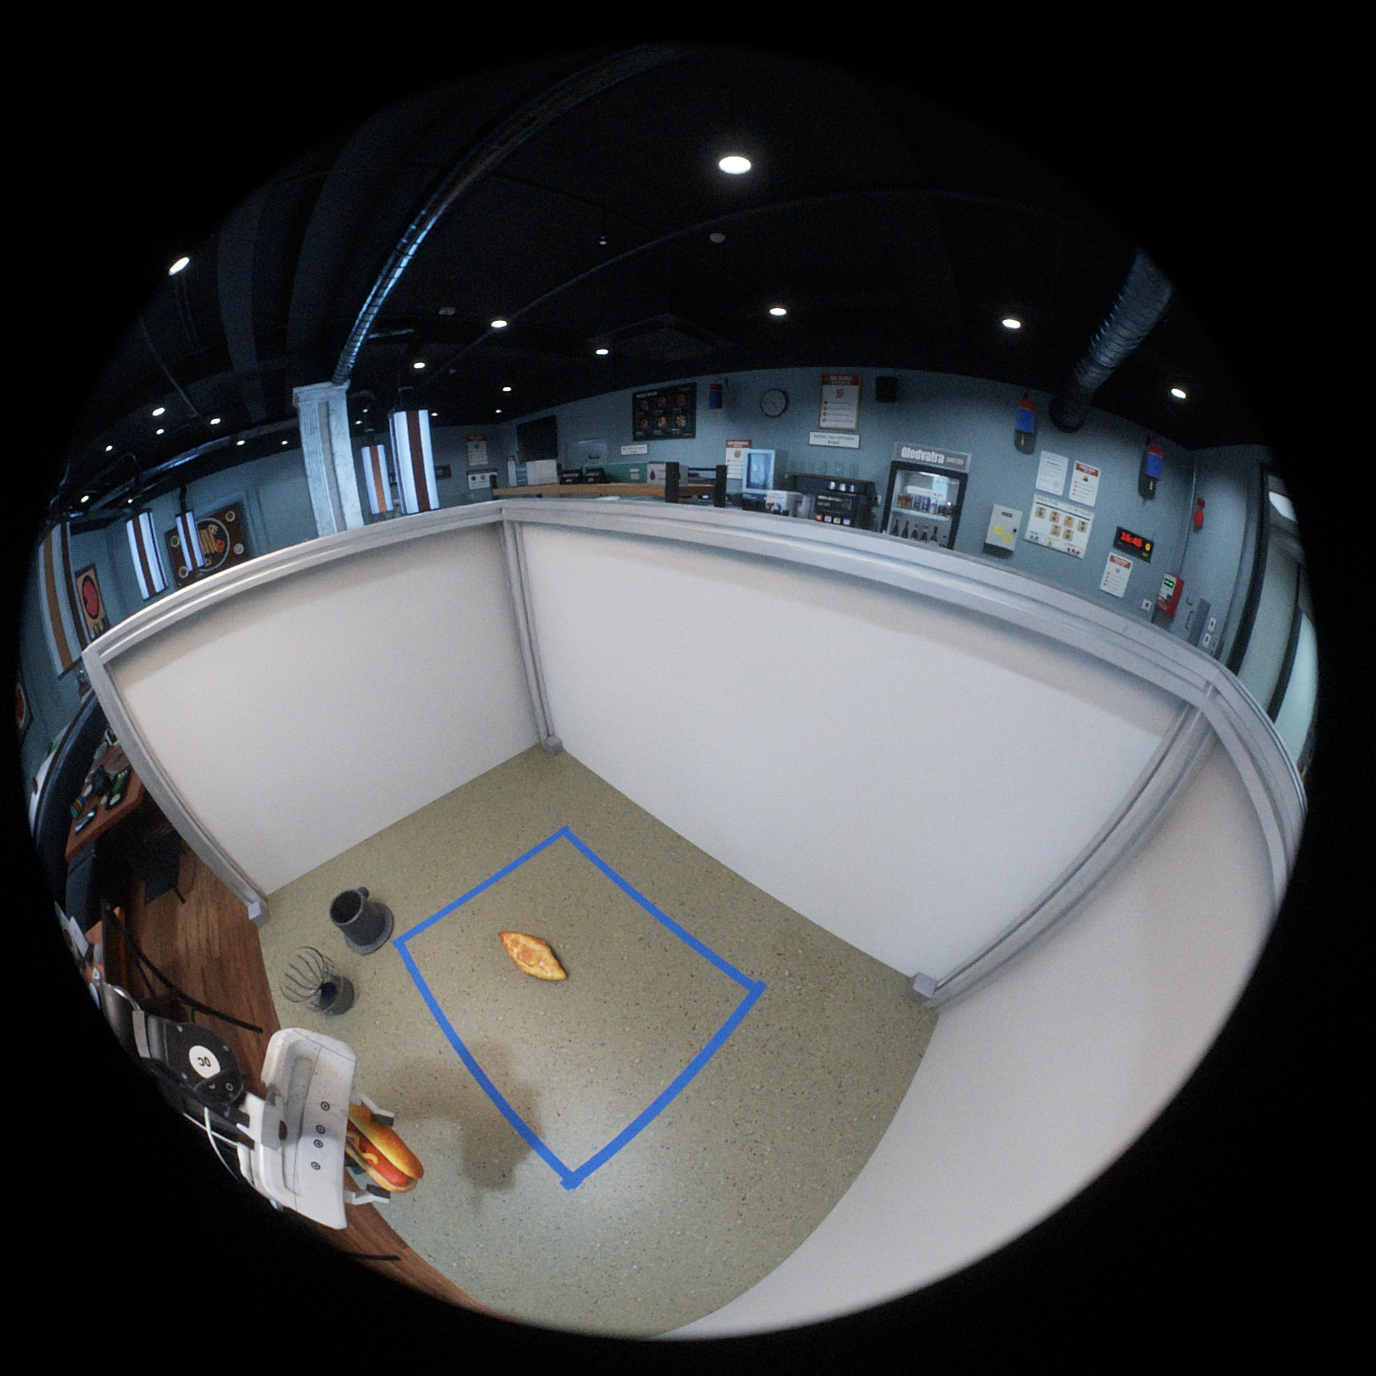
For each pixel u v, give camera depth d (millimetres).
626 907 666
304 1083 128
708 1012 501
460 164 389
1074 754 266
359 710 661
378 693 683
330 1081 147
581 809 874
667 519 469
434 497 2524
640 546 561
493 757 971
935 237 878
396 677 705
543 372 4396
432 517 615
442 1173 232
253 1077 492
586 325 3201
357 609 599
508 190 926
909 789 416
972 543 2700
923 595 331
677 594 551
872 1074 384
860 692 419
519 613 843
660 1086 401
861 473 3097
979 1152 129
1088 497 1838
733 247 1686
